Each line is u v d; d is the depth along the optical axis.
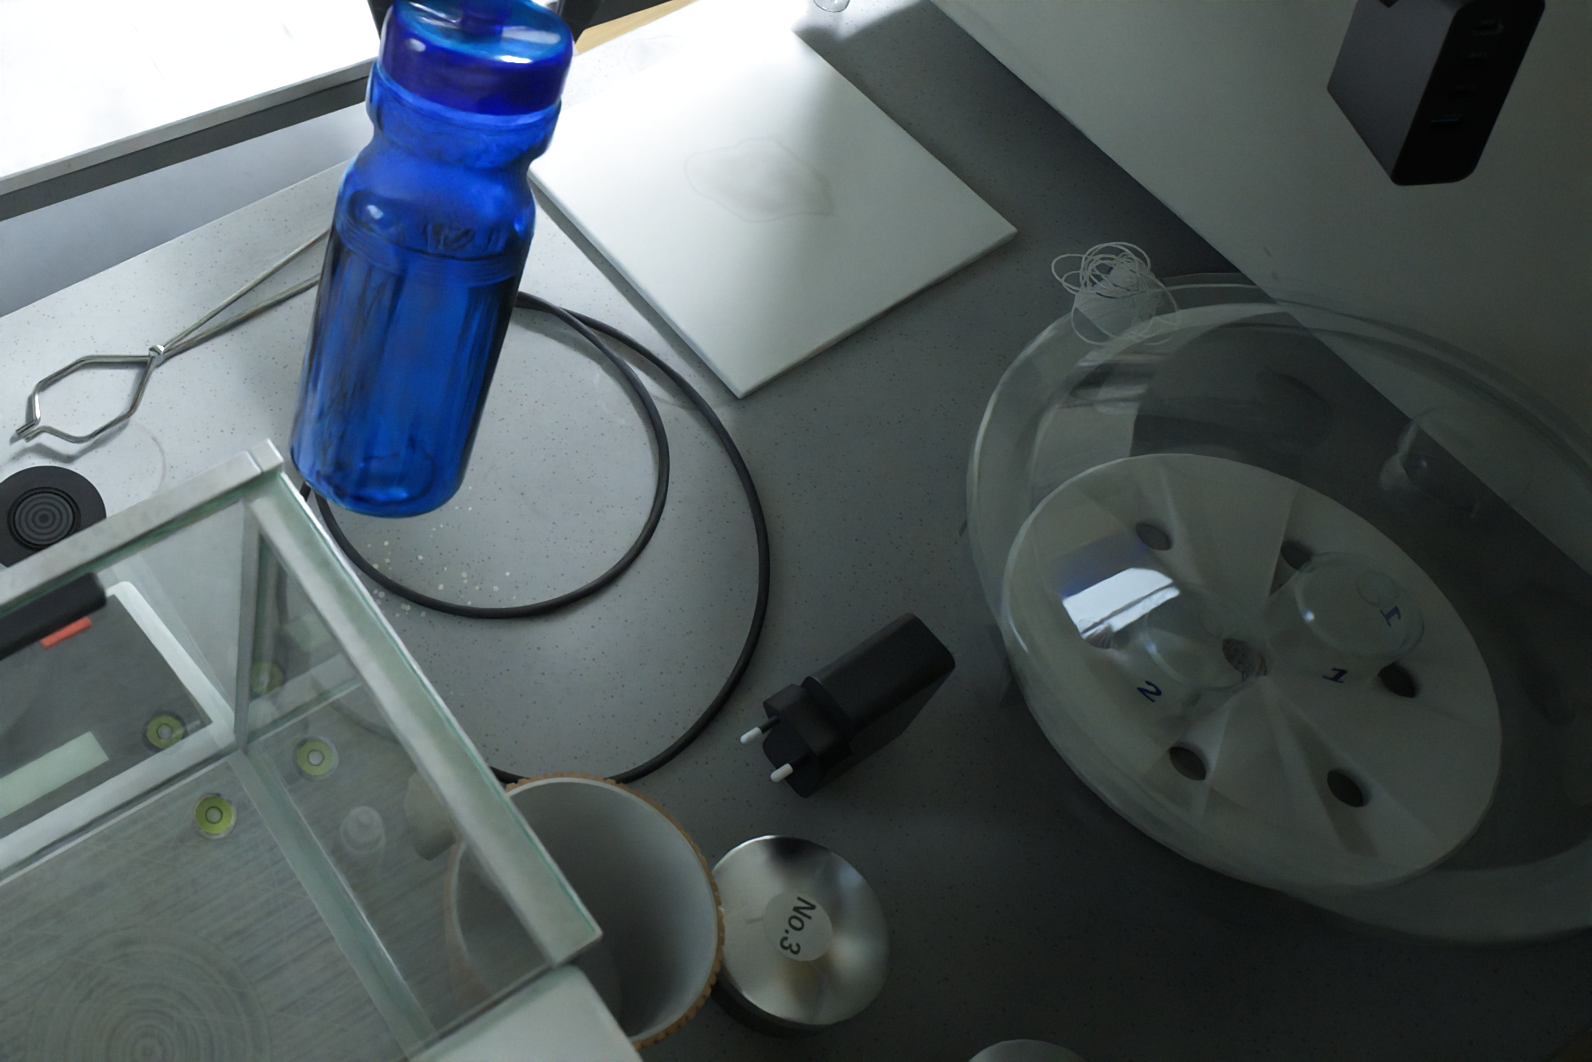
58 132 1.108
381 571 0.884
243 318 0.971
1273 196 0.909
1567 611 0.864
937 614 0.867
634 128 1.042
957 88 1.068
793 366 0.947
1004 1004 0.760
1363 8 0.696
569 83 1.074
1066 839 0.802
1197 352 0.955
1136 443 0.922
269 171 1.742
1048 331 0.964
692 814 0.810
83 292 0.986
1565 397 0.815
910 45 1.089
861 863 0.796
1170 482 0.836
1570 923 0.778
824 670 0.761
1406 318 0.870
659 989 0.714
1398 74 0.675
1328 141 0.869
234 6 1.171
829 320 0.960
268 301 0.976
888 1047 0.751
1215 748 0.760
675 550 0.889
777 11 1.107
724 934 0.741
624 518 0.900
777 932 0.741
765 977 0.731
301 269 0.994
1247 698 0.773
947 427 0.929
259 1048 0.657
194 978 0.672
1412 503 0.900
